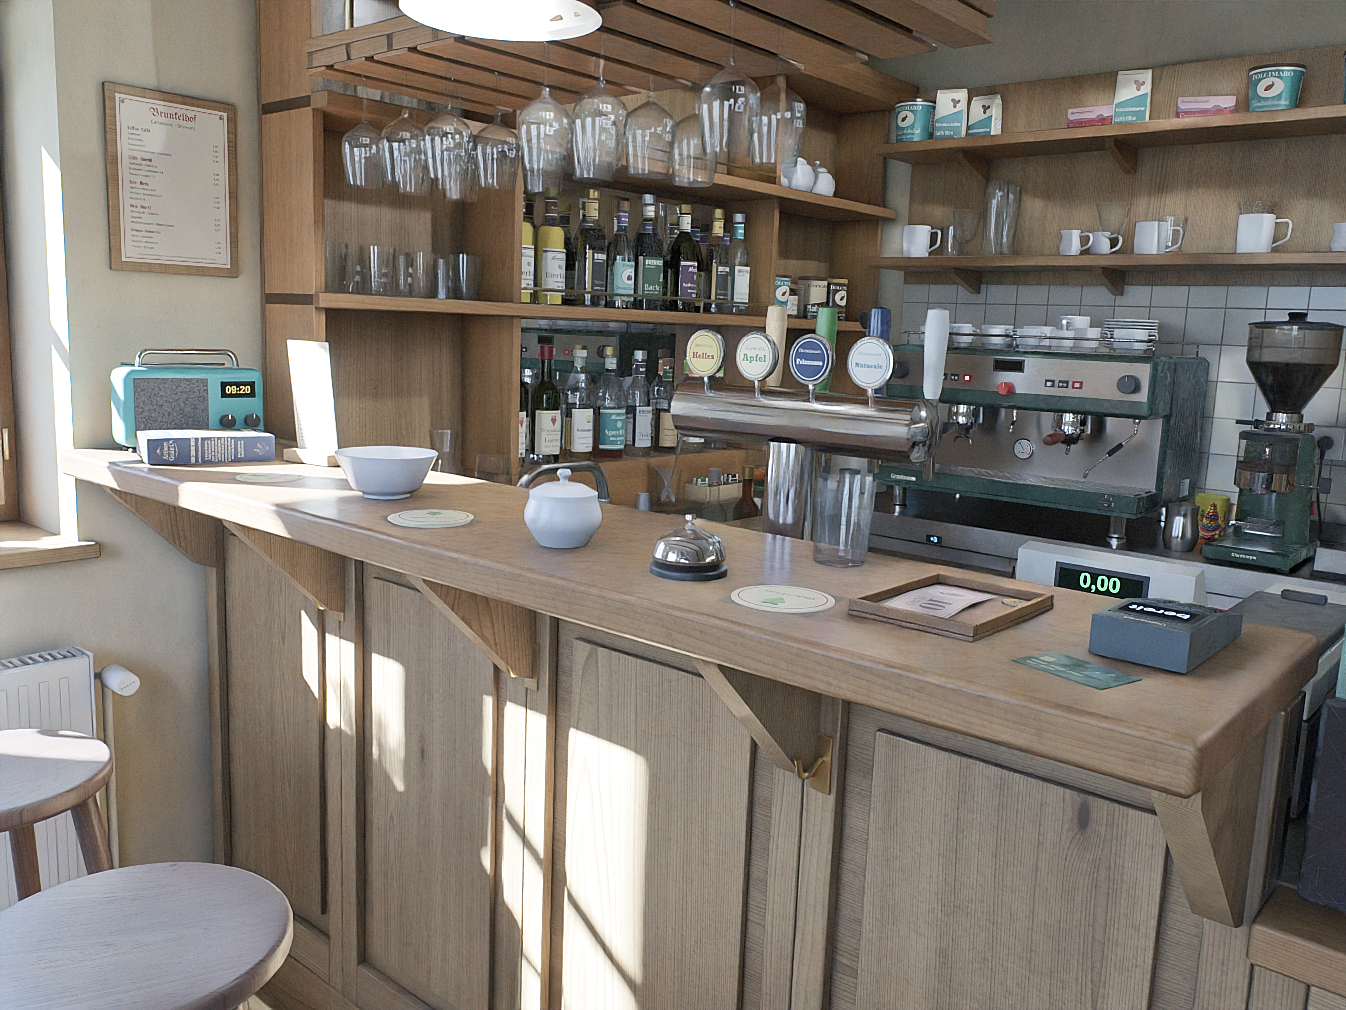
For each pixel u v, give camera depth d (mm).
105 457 1925
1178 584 1262
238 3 2148
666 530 1446
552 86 1956
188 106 2088
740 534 1439
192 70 2098
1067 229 3257
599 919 1569
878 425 1389
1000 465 3087
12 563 1945
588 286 2734
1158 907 1051
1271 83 2756
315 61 1889
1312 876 954
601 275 2744
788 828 1322
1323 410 2875
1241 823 932
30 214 2053
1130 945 1071
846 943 1306
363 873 1984
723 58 1684
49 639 2038
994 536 2862
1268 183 2902
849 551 1355
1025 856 1134
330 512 1480
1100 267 3015
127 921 1179
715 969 1432
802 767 1242
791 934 1334
